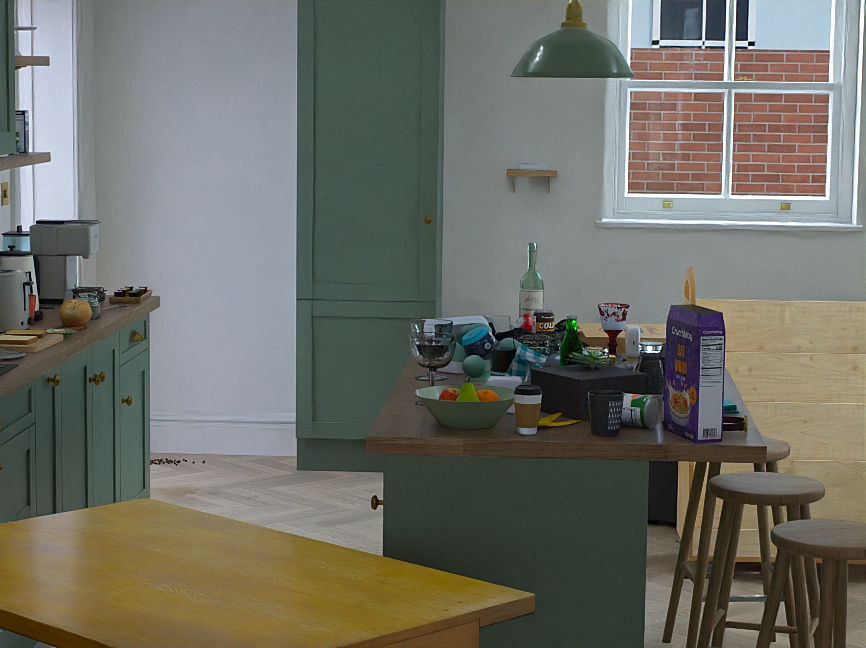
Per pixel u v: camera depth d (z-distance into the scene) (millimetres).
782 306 7204
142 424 7328
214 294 9128
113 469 6865
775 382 7161
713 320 4569
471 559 4647
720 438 4607
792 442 7110
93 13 9001
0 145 6342
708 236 8956
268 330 9132
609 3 8997
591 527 4620
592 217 8978
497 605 3847
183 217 9094
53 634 3659
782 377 7158
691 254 8970
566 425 4796
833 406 7091
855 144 8973
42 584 3948
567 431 4723
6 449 5509
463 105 8954
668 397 4736
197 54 9001
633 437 4657
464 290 9054
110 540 4319
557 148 8951
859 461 7032
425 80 8566
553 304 9036
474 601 3865
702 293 8988
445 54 8932
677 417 4687
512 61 8917
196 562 4138
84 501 6459
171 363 9179
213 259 9108
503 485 4621
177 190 9081
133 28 9005
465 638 3790
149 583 3967
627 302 9014
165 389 9195
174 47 9004
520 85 8927
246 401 9178
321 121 8623
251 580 4000
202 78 9012
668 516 7812
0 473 5484
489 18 8900
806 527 4950
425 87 8569
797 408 7095
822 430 7103
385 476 4636
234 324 9138
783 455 5952
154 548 4253
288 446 9173
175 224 9100
